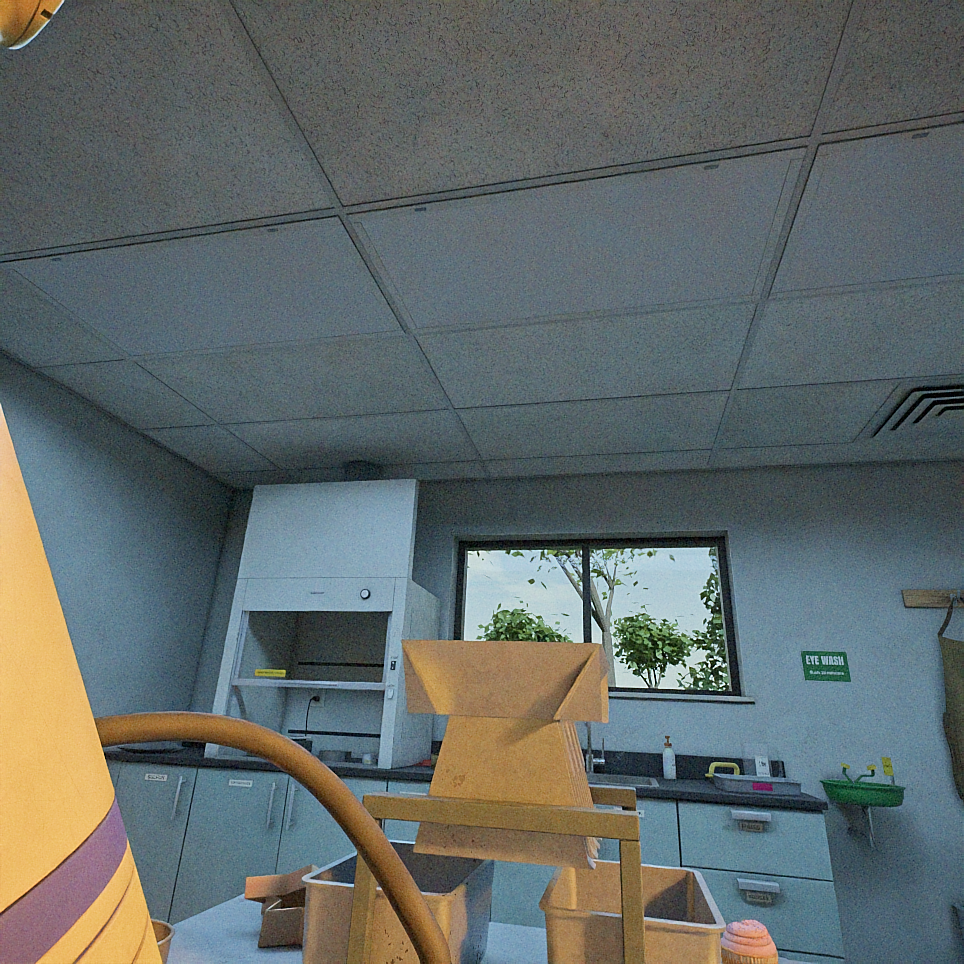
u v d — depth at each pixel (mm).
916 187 1589
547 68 1347
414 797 592
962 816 2617
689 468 3379
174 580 3463
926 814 2645
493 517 3560
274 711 3277
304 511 3156
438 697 637
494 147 1536
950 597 2898
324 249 1888
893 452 3080
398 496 3069
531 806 567
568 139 1506
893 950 2514
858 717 2822
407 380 2619
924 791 2674
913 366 2363
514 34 1284
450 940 576
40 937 82
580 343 2310
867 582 3012
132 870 109
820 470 3252
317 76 1387
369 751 3192
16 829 84
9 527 100
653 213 1701
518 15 1249
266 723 3200
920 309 2049
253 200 1731
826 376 2453
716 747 2900
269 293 2100
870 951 2528
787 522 3194
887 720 2794
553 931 548
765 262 1857
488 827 566
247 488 3991
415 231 1801
